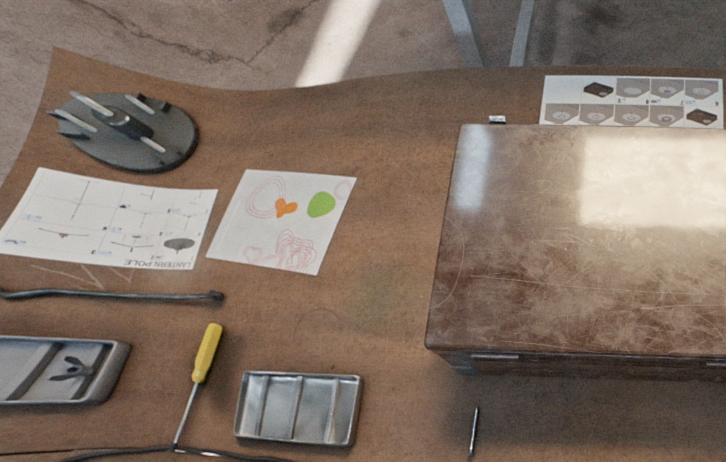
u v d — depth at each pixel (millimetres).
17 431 758
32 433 757
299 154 883
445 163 866
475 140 718
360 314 798
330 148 883
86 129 889
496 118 725
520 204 690
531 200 691
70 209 858
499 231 680
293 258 825
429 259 821
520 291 658
